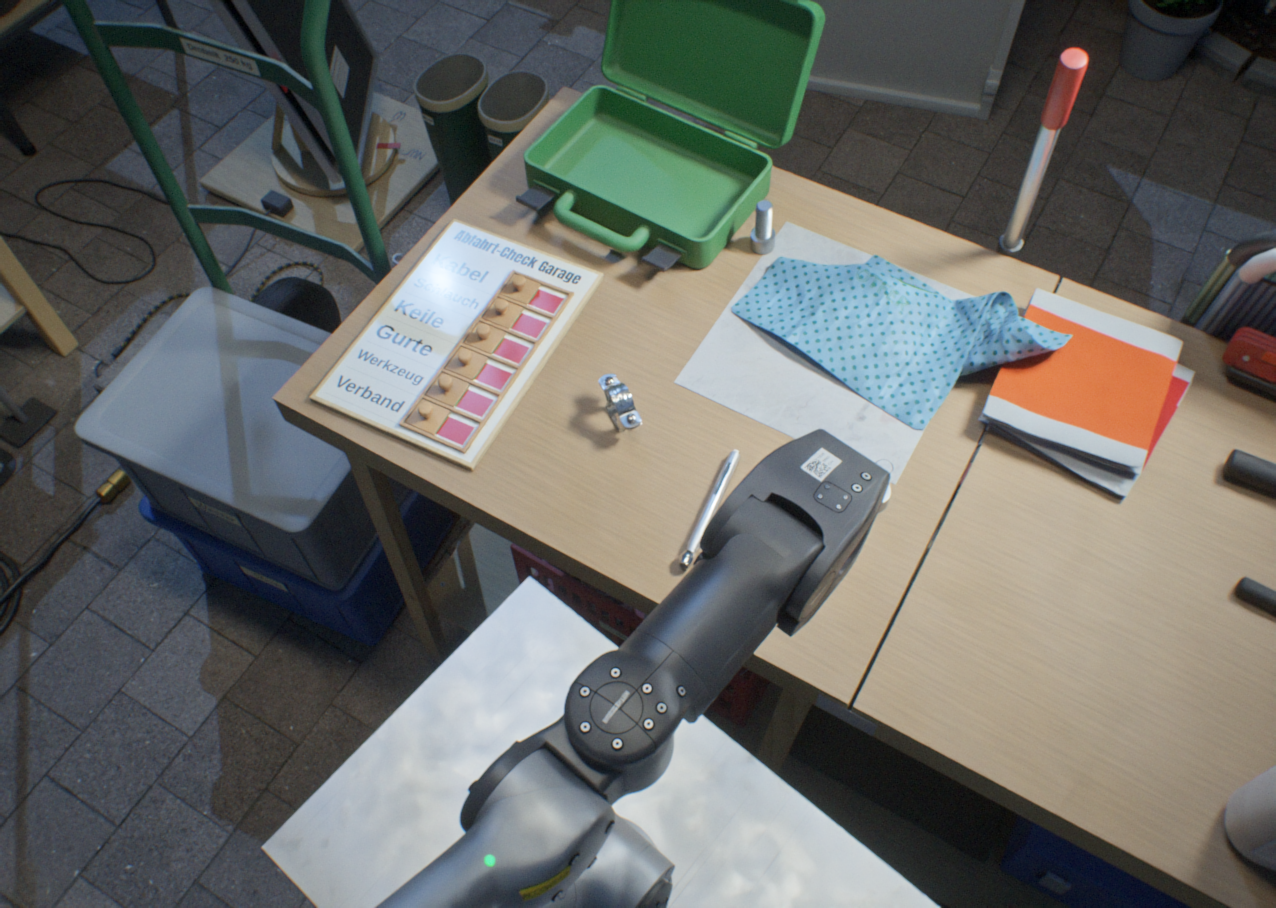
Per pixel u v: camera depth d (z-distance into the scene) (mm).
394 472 1156
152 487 1636
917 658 1008
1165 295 2234
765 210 1235
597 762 606
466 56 2111
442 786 918
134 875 1643
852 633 1023
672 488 1112
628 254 1290
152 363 1598
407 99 2603
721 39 1300
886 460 1050
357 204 1335
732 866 879
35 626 1868
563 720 629
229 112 2586
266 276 2289
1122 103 2557
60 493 2014
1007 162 2454
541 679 968
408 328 1222
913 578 1674
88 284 2295
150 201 2427
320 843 894
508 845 571
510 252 1283
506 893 565
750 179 1345
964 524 1084
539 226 1317
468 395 1170
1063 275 2268
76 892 1630
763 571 665
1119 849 915
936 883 1451
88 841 1671
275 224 1532
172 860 1654
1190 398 1164
